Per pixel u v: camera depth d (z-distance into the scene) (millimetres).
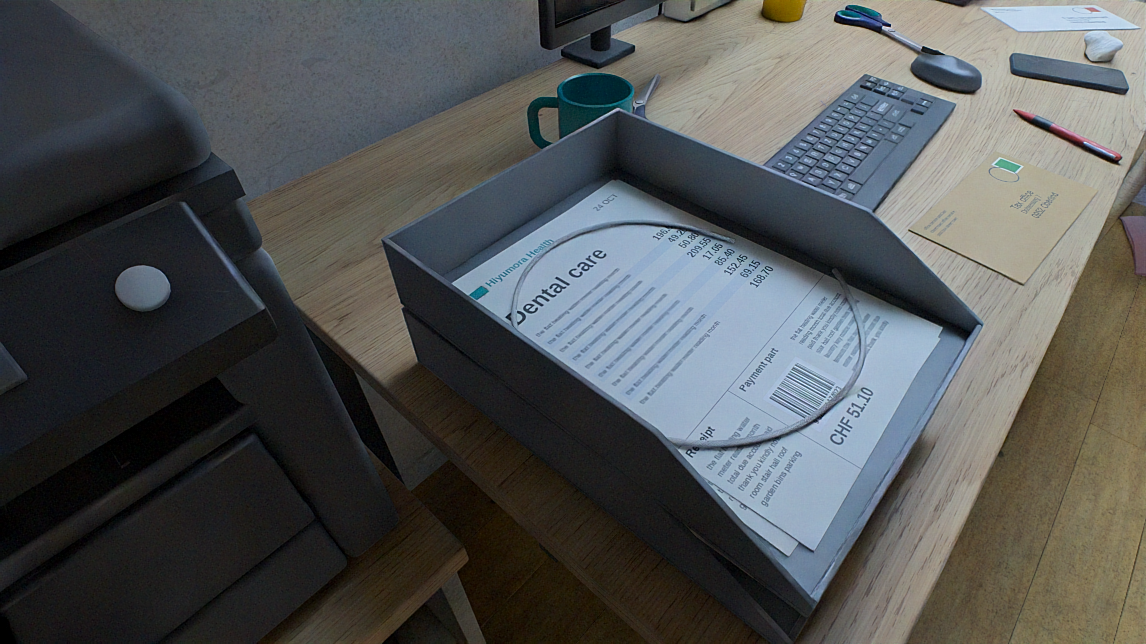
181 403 287
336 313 528
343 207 642
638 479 331
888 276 432
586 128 504
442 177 680
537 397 365
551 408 360
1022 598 1048
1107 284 1618
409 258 387
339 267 572
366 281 558
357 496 387
